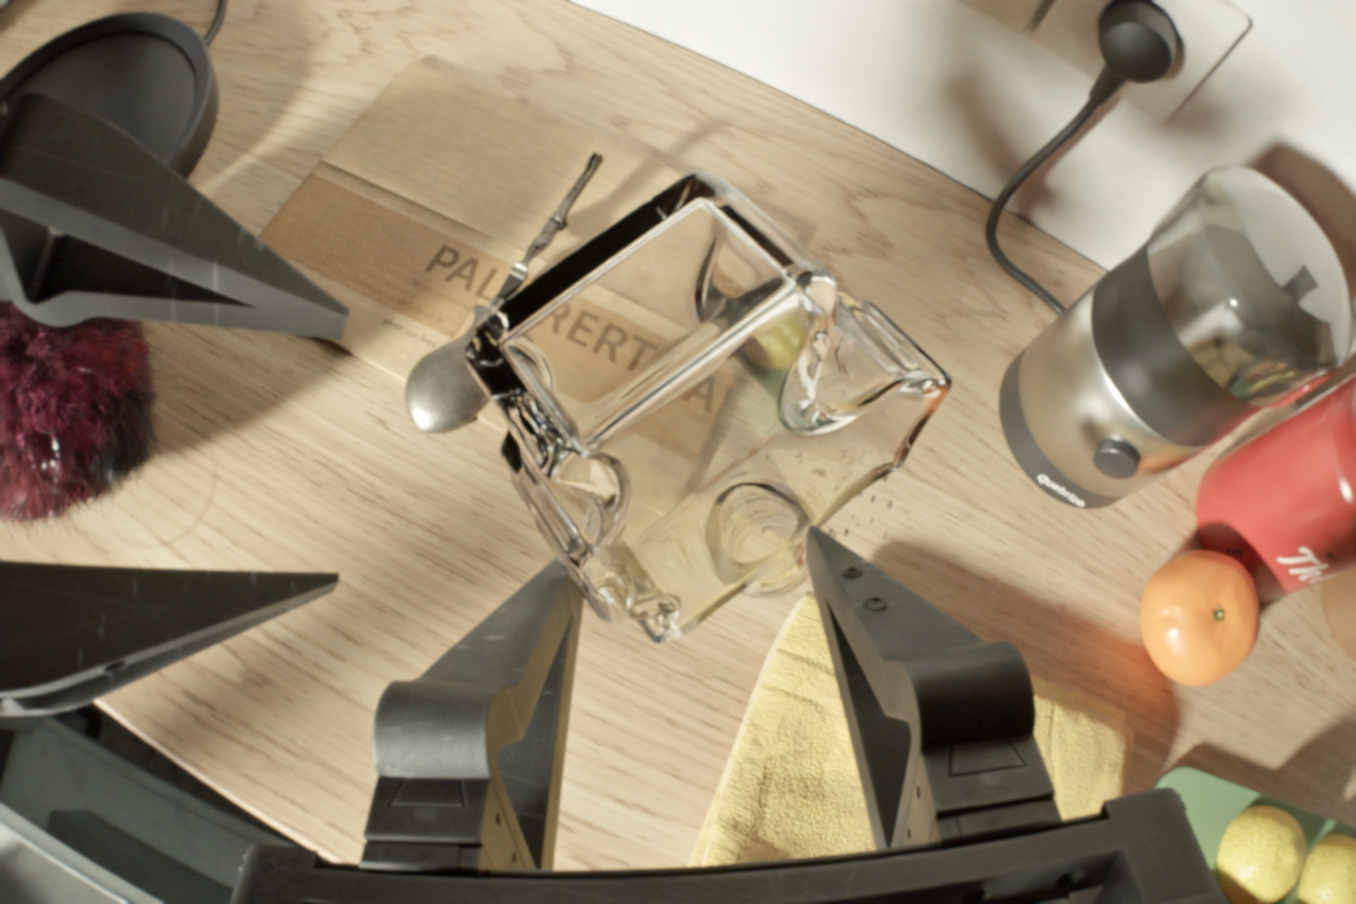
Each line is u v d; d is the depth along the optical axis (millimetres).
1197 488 453
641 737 347
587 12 484
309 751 315
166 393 352
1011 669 131
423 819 121
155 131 379
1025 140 447
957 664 132
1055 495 415
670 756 346
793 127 480
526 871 118
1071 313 376
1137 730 392
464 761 128
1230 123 369
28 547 311
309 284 149
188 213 131
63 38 384
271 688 320
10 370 249
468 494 367
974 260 472
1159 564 429
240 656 321
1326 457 346
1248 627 371
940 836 116
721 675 363
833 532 396
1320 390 484
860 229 462
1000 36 396
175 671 312
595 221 424
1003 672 131
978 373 445
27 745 810
